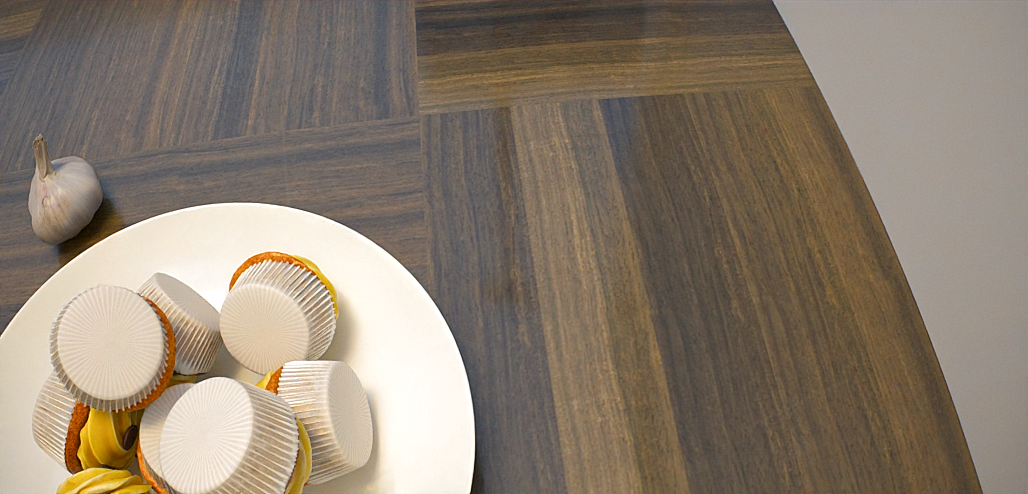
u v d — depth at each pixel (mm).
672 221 473
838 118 515
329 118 532
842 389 403
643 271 452
